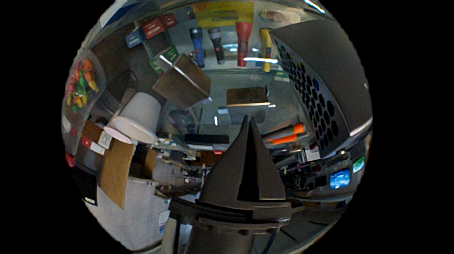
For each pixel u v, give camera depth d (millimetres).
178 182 1820
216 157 2193
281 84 1108
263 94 114
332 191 1485
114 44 162
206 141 243
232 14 244
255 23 351
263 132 2233
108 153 505
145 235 583
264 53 266
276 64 529
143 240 488
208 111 1723
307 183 2665
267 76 1052
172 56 283
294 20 196
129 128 155
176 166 1826
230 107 119
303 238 696
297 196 3362
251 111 122
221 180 54
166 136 261
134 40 180
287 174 4662
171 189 1532
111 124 157
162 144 361
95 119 270
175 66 78
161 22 157
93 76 82
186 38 447
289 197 3723
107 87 185
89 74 65
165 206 1244
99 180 376
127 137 181
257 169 62
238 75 1099
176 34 421
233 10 230
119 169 436
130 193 701
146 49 291
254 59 534
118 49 187
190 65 94
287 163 1768
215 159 2172
